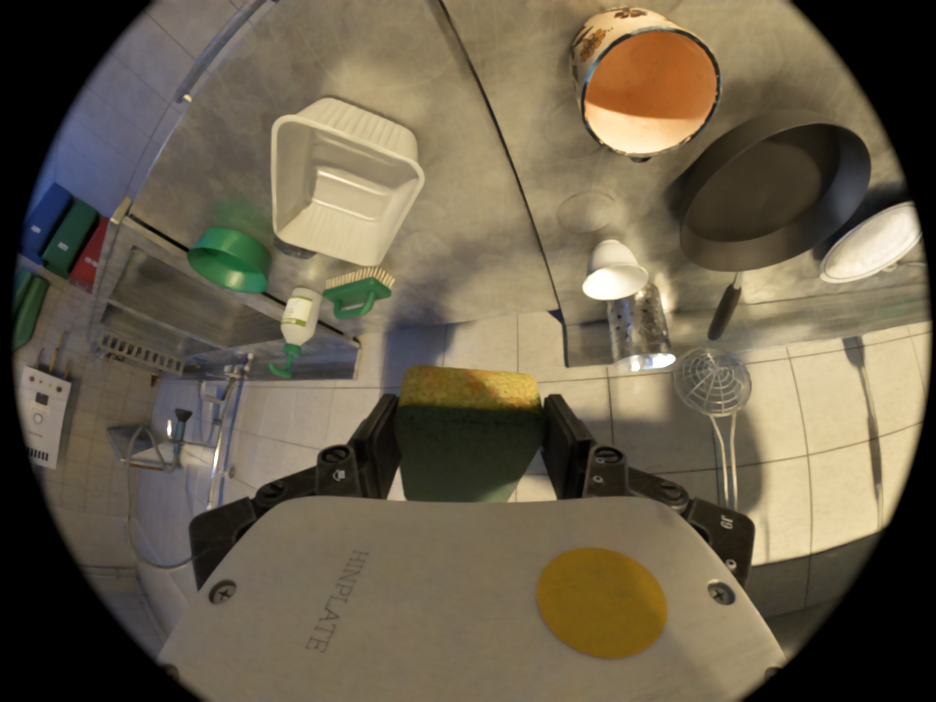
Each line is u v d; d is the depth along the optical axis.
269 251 0.449
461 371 0.132
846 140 0.135
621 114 0.184
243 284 0.489
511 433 0.115
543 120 0.225
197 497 1.027
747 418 0.434
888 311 0.311
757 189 0.240
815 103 0.133
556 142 0.245
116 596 0.903
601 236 0.362
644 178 0.268
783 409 0.405
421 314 0.667
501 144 0.271
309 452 0.829
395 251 0.450
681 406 0.499
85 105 0.545
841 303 0.380
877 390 0.305
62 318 1.096
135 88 0.615
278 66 0.184
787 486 0.353
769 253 0.298
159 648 0.727
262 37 0.156
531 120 0.226
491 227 0.391
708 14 0.113
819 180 0.198
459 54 0.189
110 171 0.948
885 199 0.172
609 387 0.574
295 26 0.154
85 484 1.066
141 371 1.684
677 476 0.455
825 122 0.118
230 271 0.477
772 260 0.296
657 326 0.418
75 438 1.085
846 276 0.310
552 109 0.214
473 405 0.118
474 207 0.358
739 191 0.249
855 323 0.353
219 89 0.190
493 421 0.112
